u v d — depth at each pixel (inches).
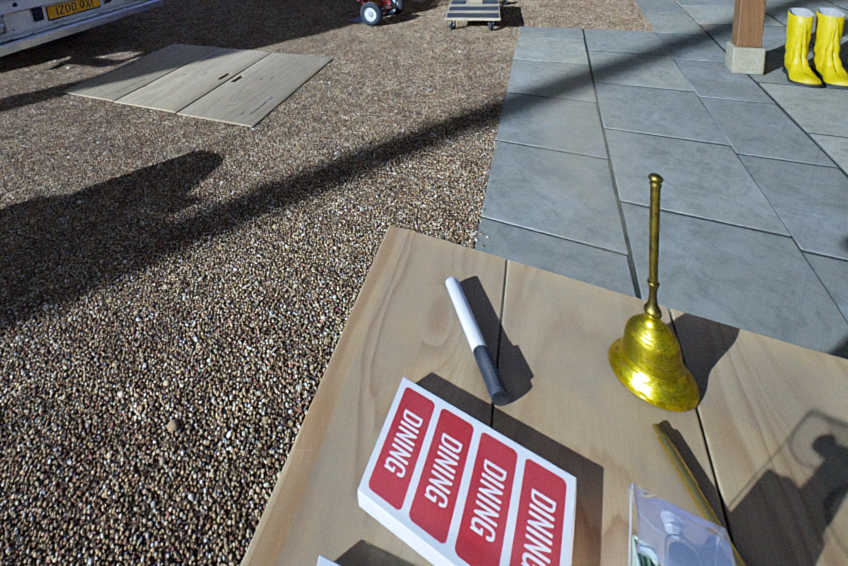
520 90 111.54
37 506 42.86
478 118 100.16
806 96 98.06
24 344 58.38
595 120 95.22
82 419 49.30
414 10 198.38
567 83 113.01
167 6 266.50
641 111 97.26
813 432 16.96
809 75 102.06
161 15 243.80
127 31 214.59
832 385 18.35
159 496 42.35
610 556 14.41
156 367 53.50
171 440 46.18
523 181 78.03
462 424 17.37
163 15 242.01
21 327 61.09
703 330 20.73
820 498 15.25
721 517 15.03
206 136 104.39
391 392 19.20
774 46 124.19
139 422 48.27
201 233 73.38
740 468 16.16
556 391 18.78
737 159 79.74
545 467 16.02
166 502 41.89
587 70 119.49
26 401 51.70
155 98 128.49
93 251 72.53
